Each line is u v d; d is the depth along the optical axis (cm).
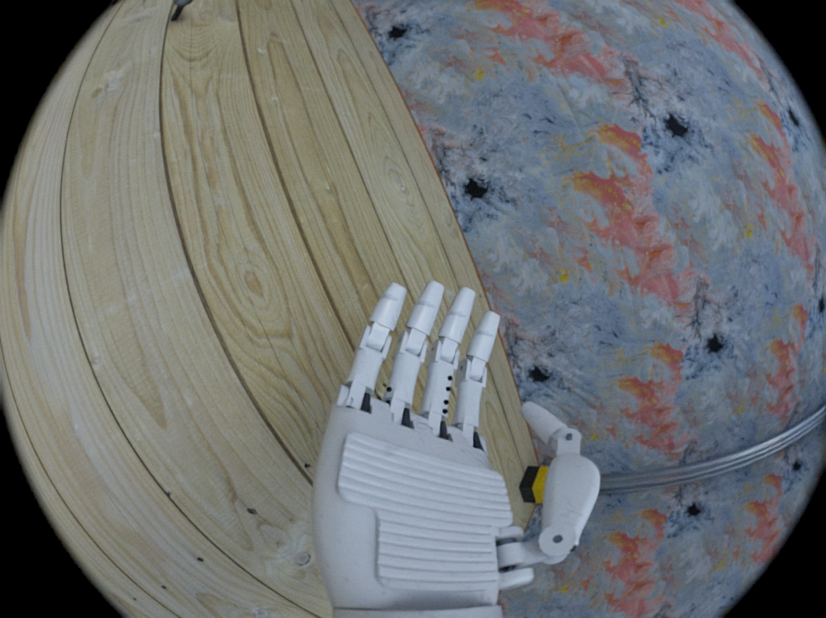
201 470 16.8
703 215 31.5
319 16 35.0
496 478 11.4
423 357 16.1
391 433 11.5
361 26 44.7
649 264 40.2
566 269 48.7
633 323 45.1
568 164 41.5
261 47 25.9
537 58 35.5
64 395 8.0
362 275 35.4
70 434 7.4
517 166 46.1
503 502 10.3
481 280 58.1
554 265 49.6
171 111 17.4
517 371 61.7
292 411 25.1
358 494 7.9
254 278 24.7
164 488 13.5
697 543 25.2
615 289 45.1
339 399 12.2
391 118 46.2
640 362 46.5
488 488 10.6
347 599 5.1
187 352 18.6
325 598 19.9
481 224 53.7
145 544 9.1
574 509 8.9
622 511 48.4
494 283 57.0
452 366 16.6
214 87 21.2
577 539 7.8
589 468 10.3
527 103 40.3
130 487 10.8
